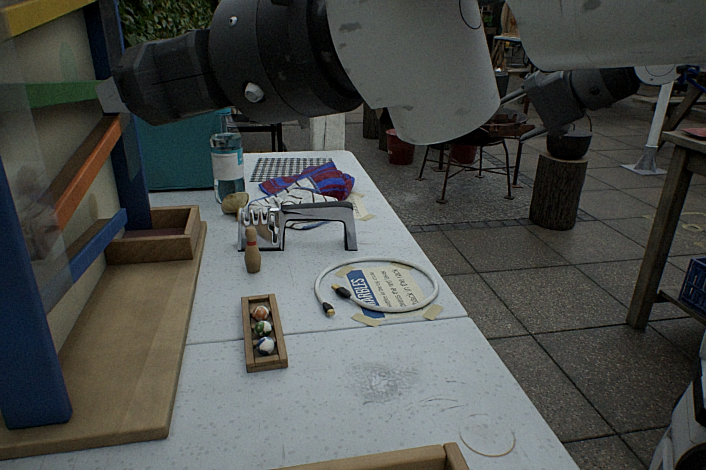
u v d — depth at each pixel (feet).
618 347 6.052
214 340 2.075
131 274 2.449
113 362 1.841
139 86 1.080
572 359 5.827
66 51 2.168
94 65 2.529
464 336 2.122
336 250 2.864
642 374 5.603
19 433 1.529
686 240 8.980
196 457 1.529
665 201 5.776
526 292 7.215
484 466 1.515
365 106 15.434
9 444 1.491
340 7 0.831
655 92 26.335
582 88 2.610
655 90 27.053
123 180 2.787
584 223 9.638
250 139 15.440
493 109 0.924
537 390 5.338
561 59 0.673
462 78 0.860
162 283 2.374
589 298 7.090
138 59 1.074
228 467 1.497
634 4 0.557
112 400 1.663
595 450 4.614
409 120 0.923
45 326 1.447
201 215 3.317
